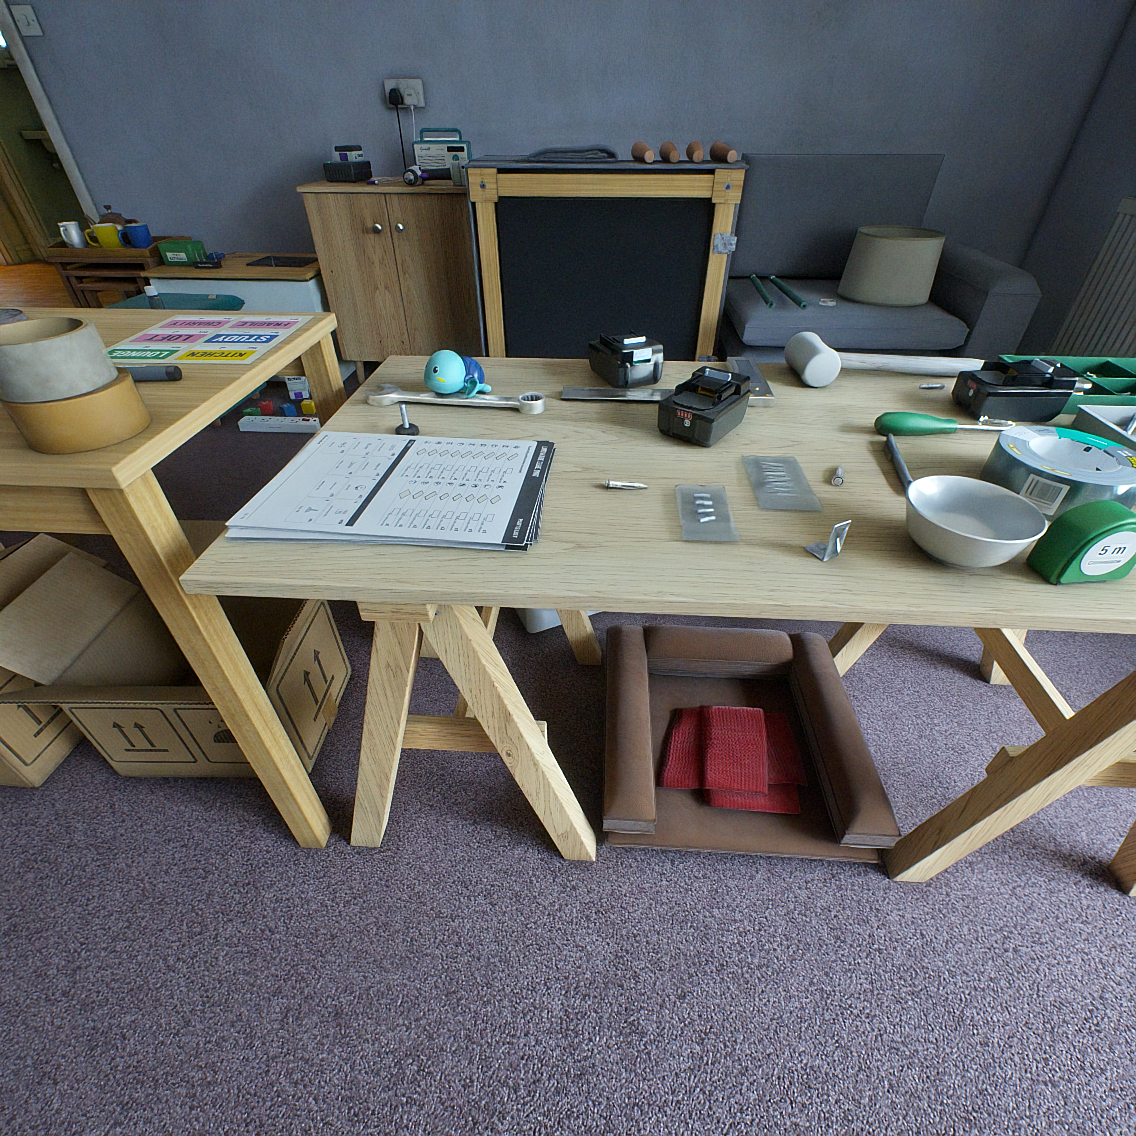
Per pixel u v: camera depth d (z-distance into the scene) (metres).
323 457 0.669
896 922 0.863
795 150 2.297
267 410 2.311
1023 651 0.924
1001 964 0.821
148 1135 0.684
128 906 0.881
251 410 2.248
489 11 2.104
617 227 1.913
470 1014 0.775
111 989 0.798
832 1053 0.743
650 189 1.824
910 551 0.540
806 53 2.119
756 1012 0.777
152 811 1.001
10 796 1.024
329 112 2.317
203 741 0.982
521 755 0.762
